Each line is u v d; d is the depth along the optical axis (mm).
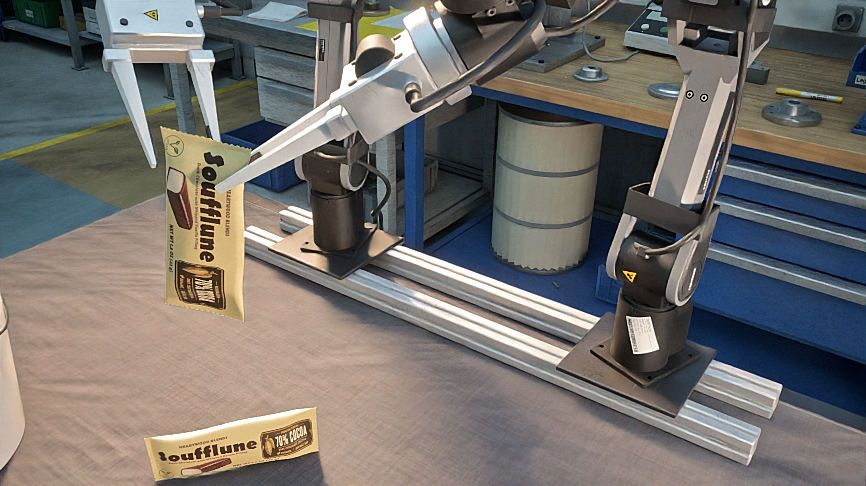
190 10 622
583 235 2400
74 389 864
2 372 738
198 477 752
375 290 1003
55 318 986
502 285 1016
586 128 2192
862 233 1595
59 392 859
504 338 911
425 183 2867
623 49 2173
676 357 866
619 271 812
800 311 1741
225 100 4397
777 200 1675
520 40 441
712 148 757
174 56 618
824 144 1540
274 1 2674
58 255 1128
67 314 994
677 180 768
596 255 2504
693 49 736
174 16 612
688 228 756
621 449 795
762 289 1774
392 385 879
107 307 1010
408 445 795
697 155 755
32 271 1087
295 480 750
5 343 746
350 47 974
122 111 4206
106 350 928
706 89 744
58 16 5278
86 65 4975
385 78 461
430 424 823
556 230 2336
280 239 1118
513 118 2204
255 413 834
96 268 1097
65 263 1108
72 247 1149
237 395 860
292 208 1208
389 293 995
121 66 583
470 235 2612
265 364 909
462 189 2939
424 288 1064
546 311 964
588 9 2025
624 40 2157
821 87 1882
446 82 470
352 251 1068
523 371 906
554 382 883
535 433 814
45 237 2932
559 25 2184
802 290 1719
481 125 3089
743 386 841
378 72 462
